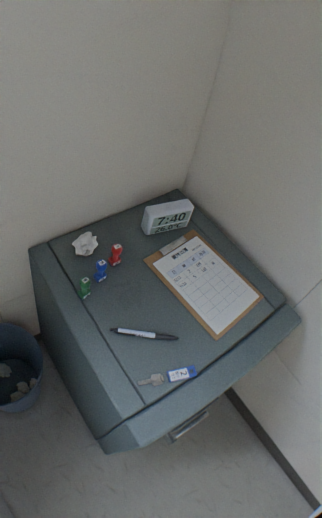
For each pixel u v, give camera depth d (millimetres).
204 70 664
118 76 569
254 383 813
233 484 697
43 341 1102
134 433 451
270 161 626
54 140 593
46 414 947
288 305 613
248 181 697
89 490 743
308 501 523
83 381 666
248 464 745
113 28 502
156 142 738
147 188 838
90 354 560
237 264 702
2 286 809
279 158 602
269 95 581
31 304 941
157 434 445
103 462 817
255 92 610
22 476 778
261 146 637
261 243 704
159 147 755
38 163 609
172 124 725
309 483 553
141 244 755
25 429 904
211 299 634
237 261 709
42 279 696
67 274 696
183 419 462
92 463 816
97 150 662
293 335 651
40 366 882
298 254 608
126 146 696
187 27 569
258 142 642
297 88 517
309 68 481
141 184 814
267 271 703
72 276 690
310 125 515
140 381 516
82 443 870
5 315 913
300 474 605
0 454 833
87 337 586
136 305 636
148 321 608
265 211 672
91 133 625
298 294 624
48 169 631
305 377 620
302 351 627
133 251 740
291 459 656
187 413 469
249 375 830
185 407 477
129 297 651
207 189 834
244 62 610
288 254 634
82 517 667
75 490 744
